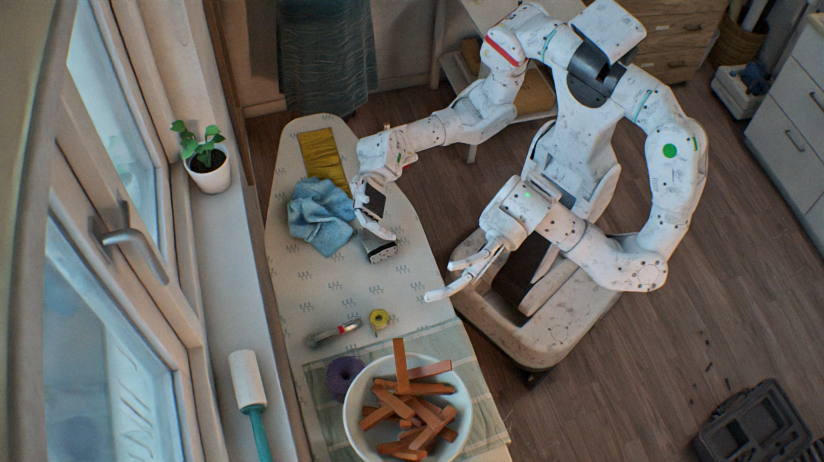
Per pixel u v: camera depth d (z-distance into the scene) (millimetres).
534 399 2118
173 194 1176
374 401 1041
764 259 2522
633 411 2097
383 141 1359
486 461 1125
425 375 1018
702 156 1162
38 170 302
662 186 1119
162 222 1064
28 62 324
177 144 1200
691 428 2058
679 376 2182
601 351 2237
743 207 2695
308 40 2056
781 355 2238
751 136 2812
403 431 1040
